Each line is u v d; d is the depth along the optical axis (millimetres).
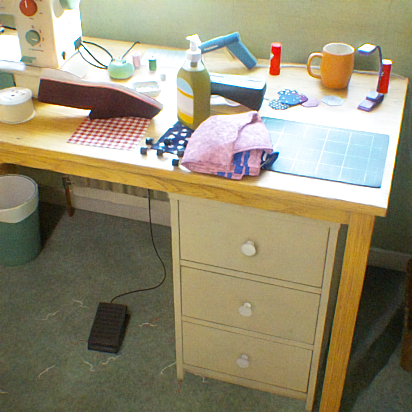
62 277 2260
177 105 1568
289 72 1811
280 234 1519
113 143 1519
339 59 1675
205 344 1804
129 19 2070
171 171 1433
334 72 1695
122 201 2361
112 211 2522
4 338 2042
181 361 1873
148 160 1463
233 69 1826
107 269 2293
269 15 1930
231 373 1840
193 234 1596
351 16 1861
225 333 1756
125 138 1534
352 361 1970
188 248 1626
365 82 1764
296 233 1504
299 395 1808
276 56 1765
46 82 1569
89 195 2391
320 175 1411
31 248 2294
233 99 1627
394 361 1969
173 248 1640
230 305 1693
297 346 1704
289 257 1549
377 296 2186
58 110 1644
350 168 1433
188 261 1651
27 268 2296
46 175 2540
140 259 2334
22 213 2179
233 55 1900
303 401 1857
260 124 1510
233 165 1406
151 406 1844
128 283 2237
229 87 1612
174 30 2046
